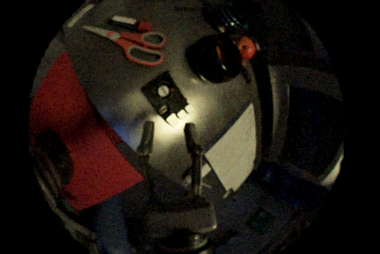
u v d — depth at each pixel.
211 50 0.132
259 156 0.573
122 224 0.603
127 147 0.970
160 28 0.130
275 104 0.289
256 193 1.222
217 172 0.304
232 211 1.210
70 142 0.157
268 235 0.437
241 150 0.347
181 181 0.254
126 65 0.129
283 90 0.223
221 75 0.161
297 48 0.117
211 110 0.237
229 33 0.172
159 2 0.097
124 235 0.463
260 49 0.213
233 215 1.137
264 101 0.398
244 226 0.856
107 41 0.094
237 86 0.265
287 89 0.205
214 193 0.379
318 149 0.223
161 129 0.191
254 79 0.310
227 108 0.264
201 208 0.054
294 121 0.518
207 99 0.224
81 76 0.090
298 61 0.131
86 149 0.193
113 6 0.054
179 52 0.164
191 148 0.105
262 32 0.197
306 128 0.392
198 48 0.145
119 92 0.137
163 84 0.157
